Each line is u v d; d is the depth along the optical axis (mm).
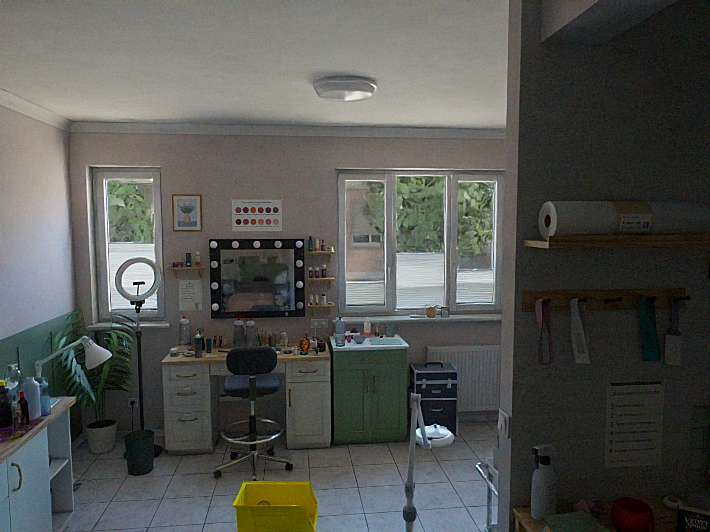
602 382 1769
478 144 4644
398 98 3442
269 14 2049
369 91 3026
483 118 4111
